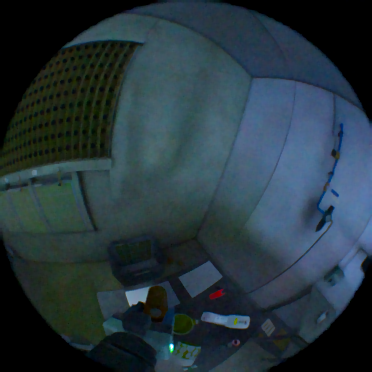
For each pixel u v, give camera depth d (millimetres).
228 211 1185
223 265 1252
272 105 603
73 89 160
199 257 1418
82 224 567
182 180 955
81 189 495
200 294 365
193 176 998
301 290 376
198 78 501
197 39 243
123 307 220
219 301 338
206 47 315
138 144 602
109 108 391
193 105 624
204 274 451
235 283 1061
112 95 352
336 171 279
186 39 230
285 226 672
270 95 576
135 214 870
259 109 722
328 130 258
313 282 306
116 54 162
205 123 757
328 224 341
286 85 396
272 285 664
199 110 668
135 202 812
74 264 647
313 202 472
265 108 670
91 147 428
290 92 403
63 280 381
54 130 218
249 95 749
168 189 925
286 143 610
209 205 1412
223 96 672
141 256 1033
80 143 370
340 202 258
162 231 1189
